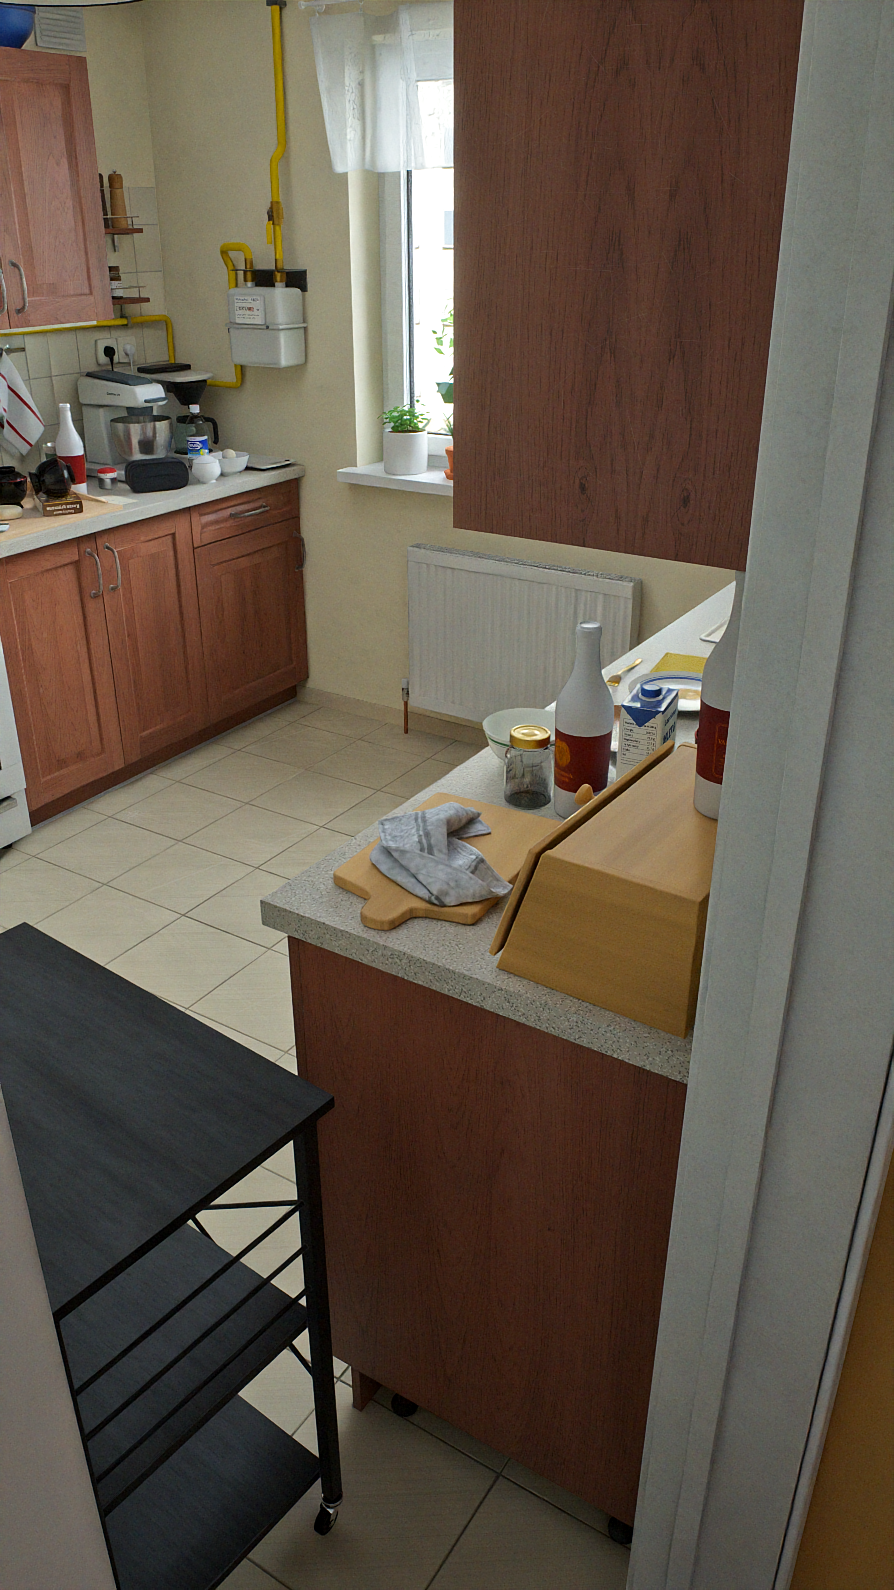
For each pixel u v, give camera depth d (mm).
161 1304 1510
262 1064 1381
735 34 836
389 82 3590
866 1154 1009
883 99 701
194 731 4027
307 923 1458
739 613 1230
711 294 916
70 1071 1369
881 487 799
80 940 3051
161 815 3692
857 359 766
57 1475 145
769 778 927
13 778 3363
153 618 3738
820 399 799
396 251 3795
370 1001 1450
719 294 912
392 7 3353
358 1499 1705
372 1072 1499
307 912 1463
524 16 911
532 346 1013
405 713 4236
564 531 1064
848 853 914
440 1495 1711
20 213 3269
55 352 3860
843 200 745
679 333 941
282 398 4092
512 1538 1652
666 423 975
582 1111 1324
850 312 757
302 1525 1670
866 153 718
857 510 802
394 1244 1614
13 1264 130
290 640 4368
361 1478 1735
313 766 4020
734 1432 1229
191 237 4044
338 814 3696
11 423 3741
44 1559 147
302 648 4428
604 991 1272
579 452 1027
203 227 4002
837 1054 987
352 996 1465
